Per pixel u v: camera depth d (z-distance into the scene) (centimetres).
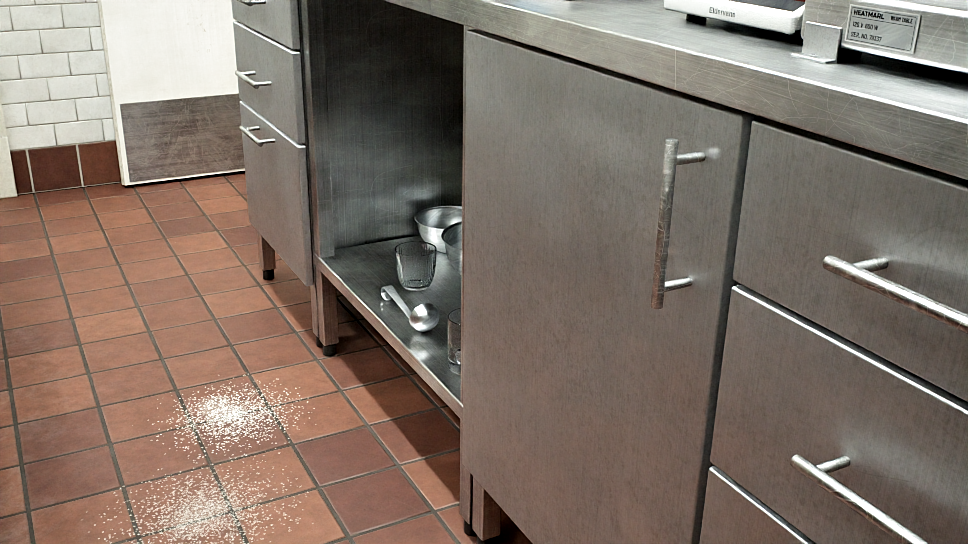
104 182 341.1
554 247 117.4
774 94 79.2
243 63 236.6
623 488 112.5
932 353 71.1
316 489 176.0
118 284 260.3
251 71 227.6
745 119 85.1
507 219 127.1
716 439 95.5
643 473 108.2
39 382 210.6
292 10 196.3
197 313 244.2
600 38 99.7
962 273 67.7
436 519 168.2
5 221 304.7
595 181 107.0
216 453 186.0
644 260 101.3
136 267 271.4
